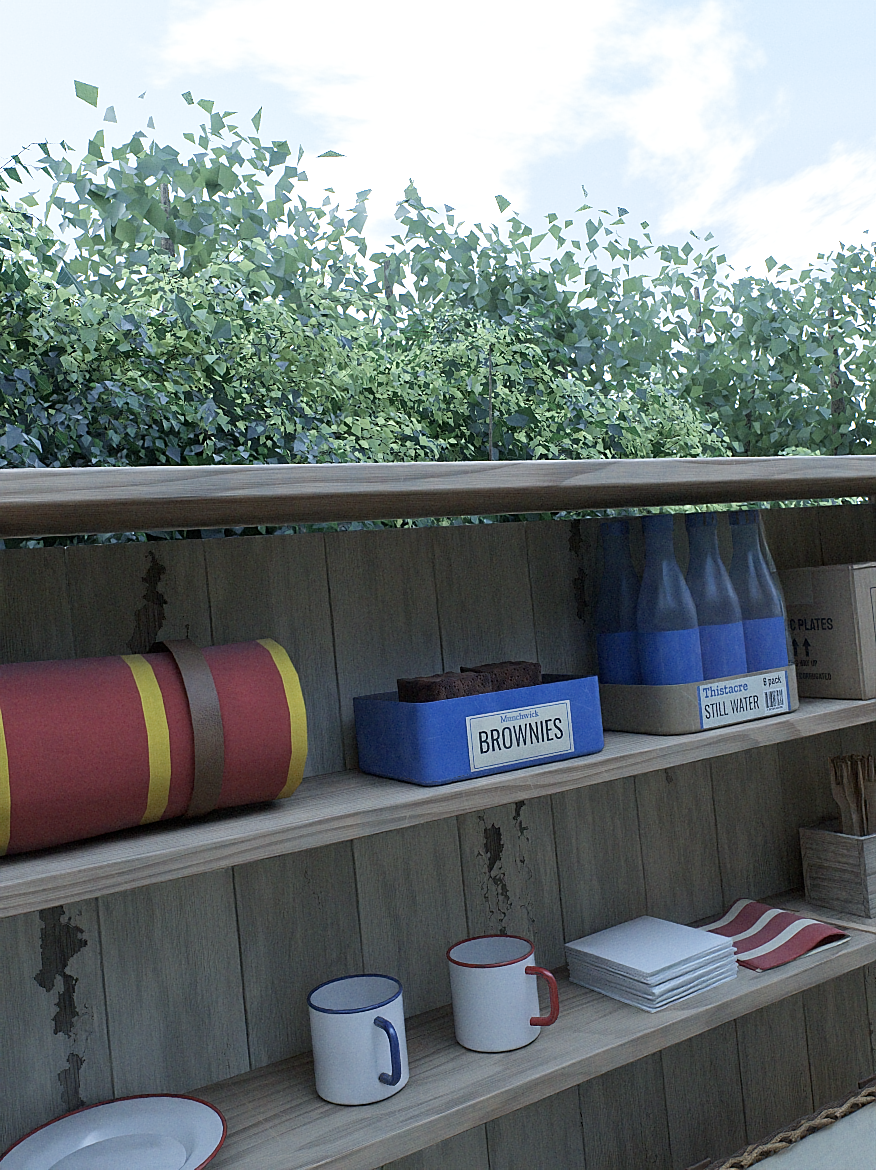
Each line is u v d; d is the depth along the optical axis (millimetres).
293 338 6058
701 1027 977
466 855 1072
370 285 19733
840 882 1209
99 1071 873
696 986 1015
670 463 961
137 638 912
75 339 4937
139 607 915
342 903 997
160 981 904
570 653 1159
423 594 1066
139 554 918
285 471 761
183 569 937
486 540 1110
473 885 1075
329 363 6278
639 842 1194
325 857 991
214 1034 925
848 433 27379
